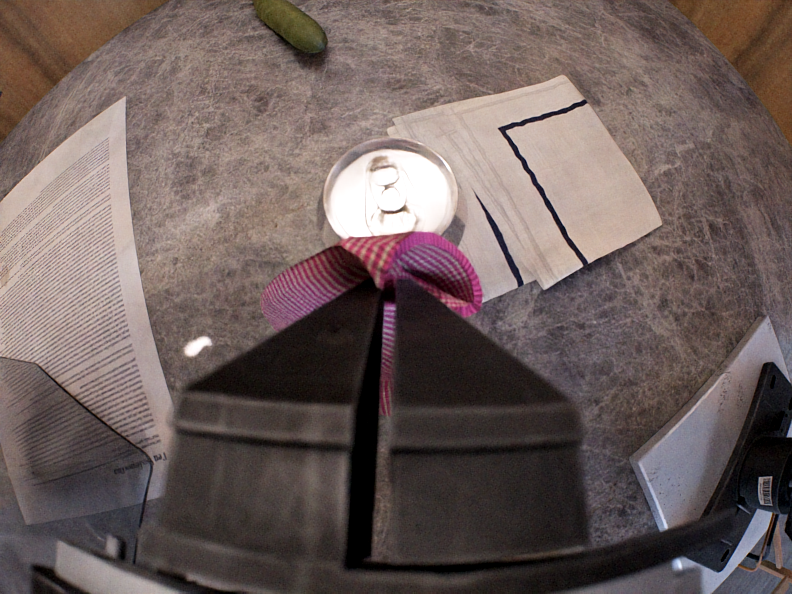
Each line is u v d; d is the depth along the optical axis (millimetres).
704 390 235
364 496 66
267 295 160
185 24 351
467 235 275
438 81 310
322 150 297
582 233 270
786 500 143
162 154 305
